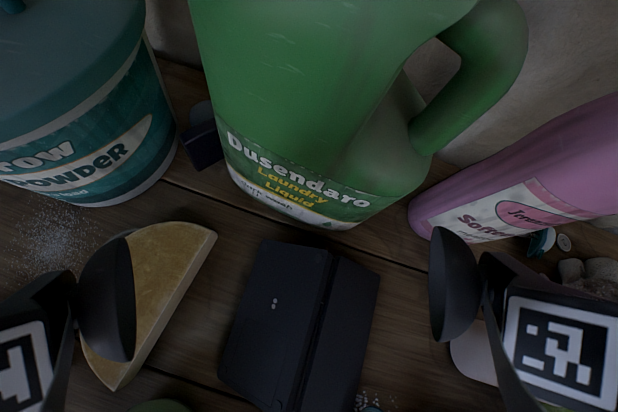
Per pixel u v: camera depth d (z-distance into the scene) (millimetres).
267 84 95
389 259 251
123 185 197
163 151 217
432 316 91
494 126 252
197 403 183
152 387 181
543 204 141
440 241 93
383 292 237
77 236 209
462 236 220
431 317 91
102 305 58
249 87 101
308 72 81
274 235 239
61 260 200
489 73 86
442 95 111
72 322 58
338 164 125
